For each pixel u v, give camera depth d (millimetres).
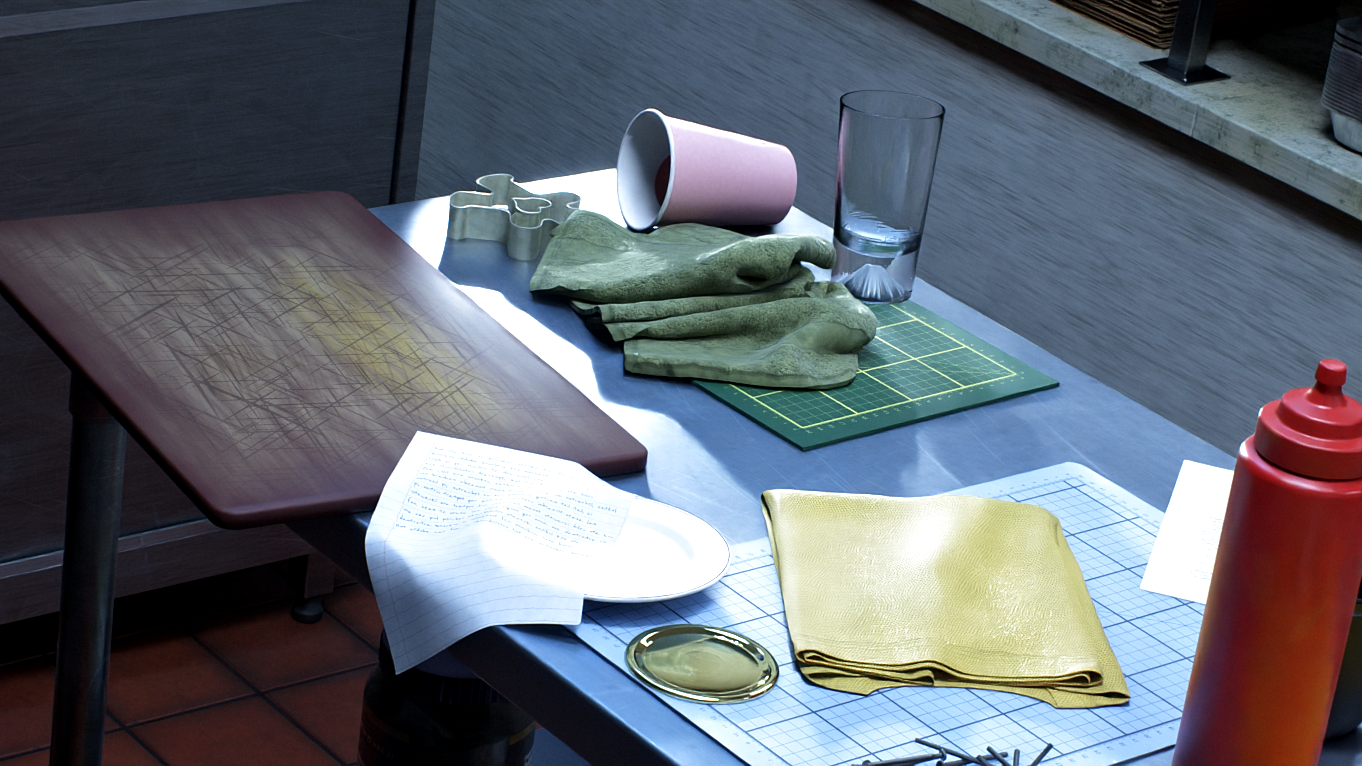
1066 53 3322
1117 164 3322
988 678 2076
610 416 2351
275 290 2437
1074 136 3360
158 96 3466
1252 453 1917
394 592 2137
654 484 2267
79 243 2466
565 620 2066
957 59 3467
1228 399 3261
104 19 3383
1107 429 2434
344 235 2539
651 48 3837
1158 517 2313
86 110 3420
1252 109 3207
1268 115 3197
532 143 4033
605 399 2374
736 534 2218
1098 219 3353
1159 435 2436
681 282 2474
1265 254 3197
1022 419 2431
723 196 2631
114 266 2438
